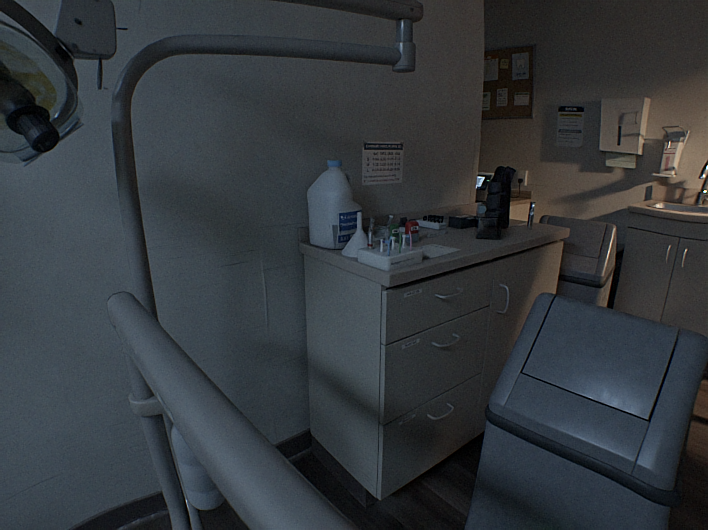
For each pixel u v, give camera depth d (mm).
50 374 942
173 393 450
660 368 646
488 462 847
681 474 627
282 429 1461
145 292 860
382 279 984
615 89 2419
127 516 1144
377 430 1138
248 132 1123
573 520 704
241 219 1171
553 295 849
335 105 1270
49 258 891
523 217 3117
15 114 545
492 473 844
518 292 1397
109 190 946
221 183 1111
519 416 769
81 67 830
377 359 1073
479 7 1558
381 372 1073
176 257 1086
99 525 1095
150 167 992
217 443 367
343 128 1309
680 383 619
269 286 1282
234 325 1241
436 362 1196
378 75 1342
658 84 2228
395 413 1134
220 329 1216
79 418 1010
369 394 1136
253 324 1281
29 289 874
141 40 894
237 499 327
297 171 1244
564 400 729
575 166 2796
